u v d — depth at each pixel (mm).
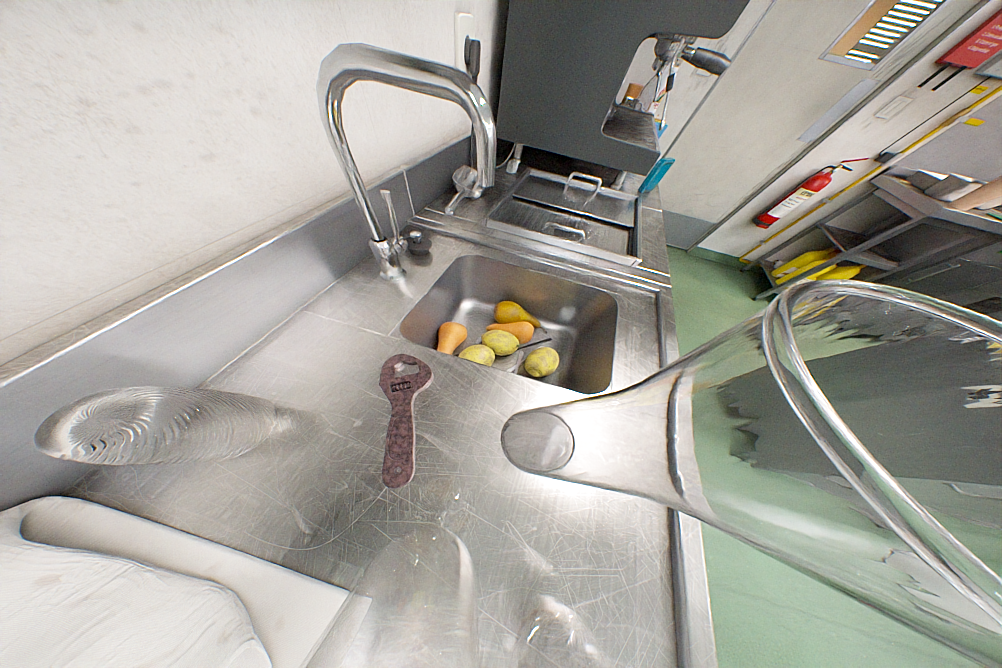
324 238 313
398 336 319
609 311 444
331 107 185
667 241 2314
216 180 212
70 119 144
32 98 132
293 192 274
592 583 202
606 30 451
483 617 182
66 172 149
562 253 472
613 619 191
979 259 1325
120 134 161
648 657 182
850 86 1278
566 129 598
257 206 248
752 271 2294
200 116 189
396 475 219
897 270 1511
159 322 201
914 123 1302
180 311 211
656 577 210
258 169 236
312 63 241
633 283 448
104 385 187
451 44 407
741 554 947
